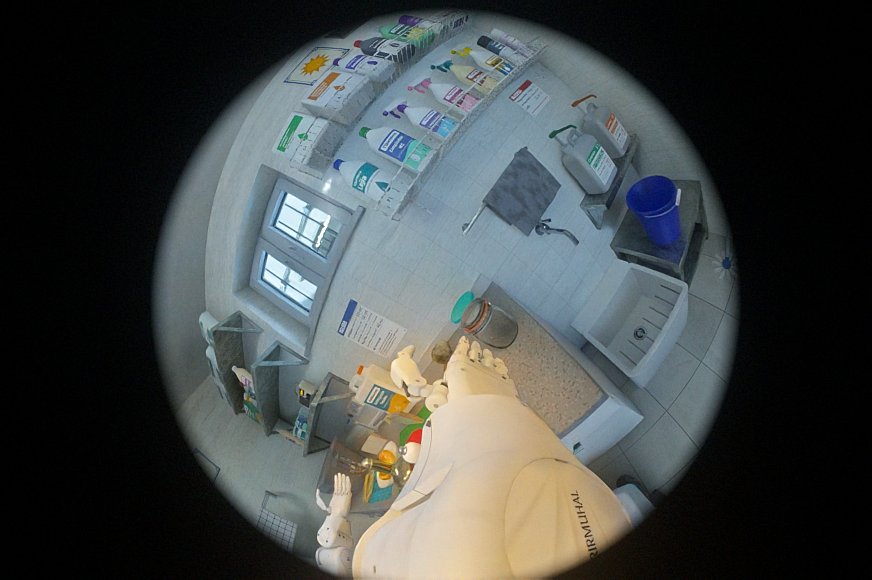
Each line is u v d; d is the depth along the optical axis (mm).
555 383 305
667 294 511
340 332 827
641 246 565
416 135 541
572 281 836
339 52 260
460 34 278
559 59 270
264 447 785
